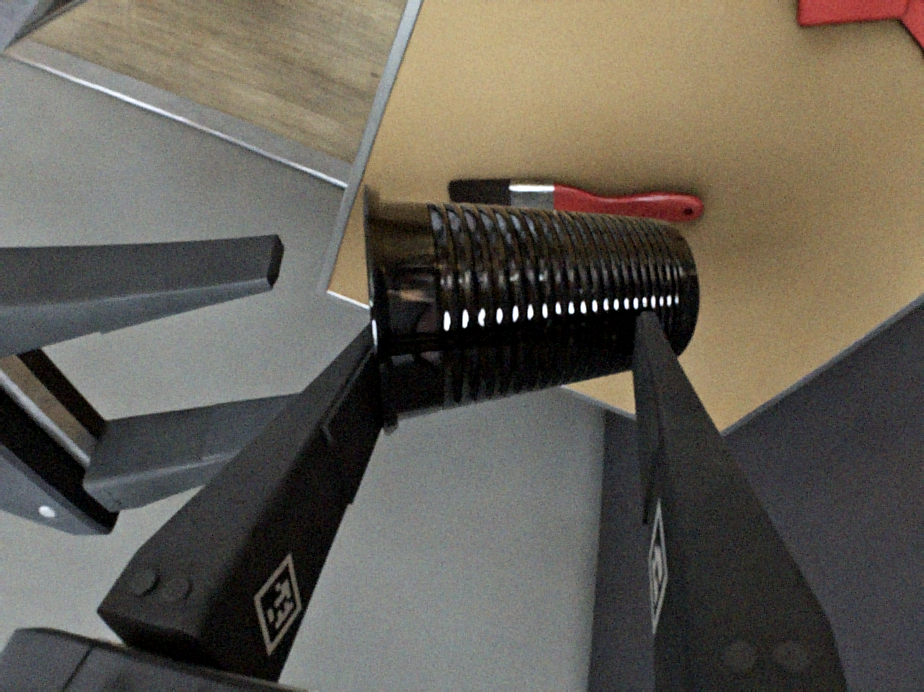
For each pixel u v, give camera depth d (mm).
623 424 1214
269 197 1305
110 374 935
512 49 407
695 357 627
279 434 111
